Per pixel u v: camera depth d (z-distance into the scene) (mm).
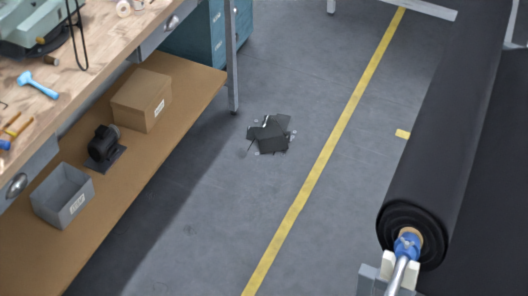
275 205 2920
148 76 3064
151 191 2993
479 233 1576
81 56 2193
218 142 3228
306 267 2669
